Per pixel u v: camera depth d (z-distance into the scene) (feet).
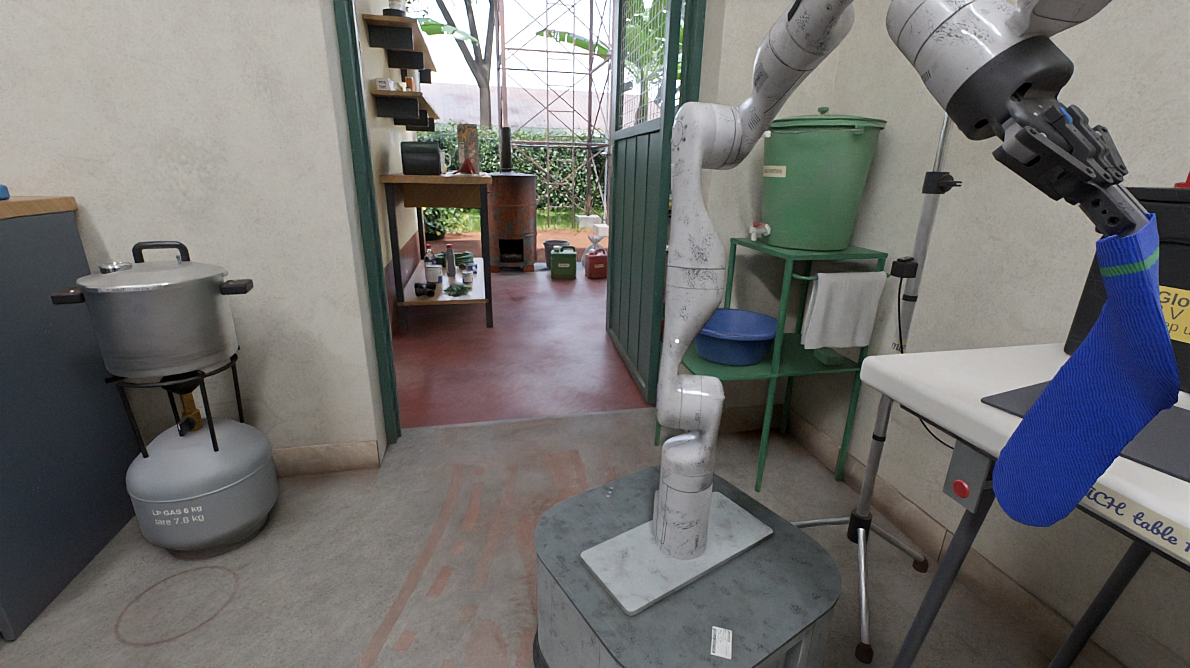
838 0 1.566
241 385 4.973
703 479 2.768
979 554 3.976
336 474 5.380
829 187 4.430
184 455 3.962
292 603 3.803
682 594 2.727
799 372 4.823
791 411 6.303
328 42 4.339
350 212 4.797
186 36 4.054
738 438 6.267
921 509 4.494
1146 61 2.863
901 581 4.125
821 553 3.040
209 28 4.070
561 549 3.029
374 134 8.740
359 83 4.919
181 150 4.279
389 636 3.554
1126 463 1.504
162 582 3.967
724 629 2.523
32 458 3.668
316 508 4.848
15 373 3.569
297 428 5.224
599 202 38.783
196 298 3.715
